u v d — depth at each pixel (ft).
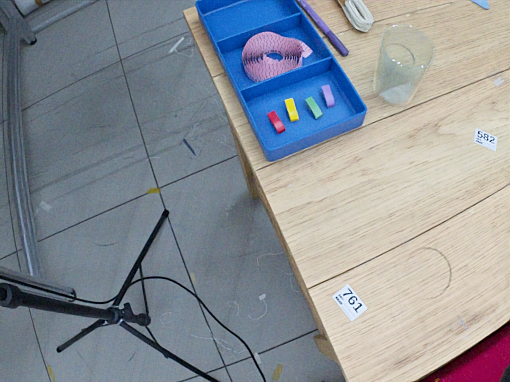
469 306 1.303
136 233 4.131
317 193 1.508
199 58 4.863
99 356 3.685
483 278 1.333
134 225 4.164
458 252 1.380
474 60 1.677
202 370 3.591
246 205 4.143
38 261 3.426
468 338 1.260
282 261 3.913
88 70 4.988
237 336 3.666
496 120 1.558
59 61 5.121
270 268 3.898
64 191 4.373
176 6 5.256
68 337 3.769
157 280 3.940
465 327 1.277
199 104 4.617
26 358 3.693
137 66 4.913
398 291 1.354
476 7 1.805
